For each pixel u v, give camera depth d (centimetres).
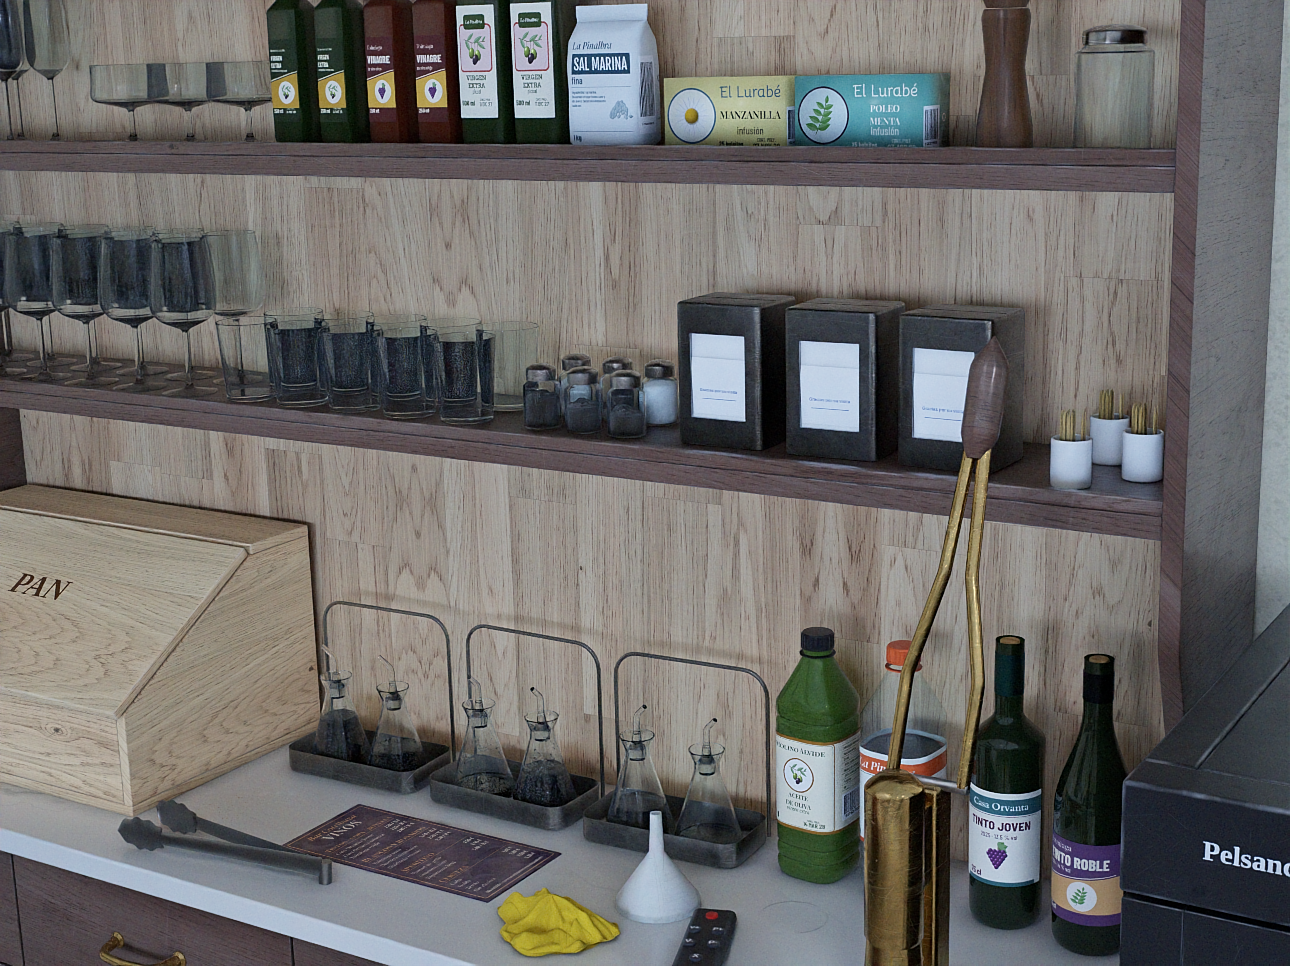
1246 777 132.4
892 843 146.4
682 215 210.3
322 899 203.5
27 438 276.8
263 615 242.5
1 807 230.8
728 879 205.6
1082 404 190.3
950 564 155.0
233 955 210.7
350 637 250.7
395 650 247.0
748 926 194.7
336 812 226.5
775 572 213.7
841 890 202.2
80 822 225.6
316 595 252.4
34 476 277.7
